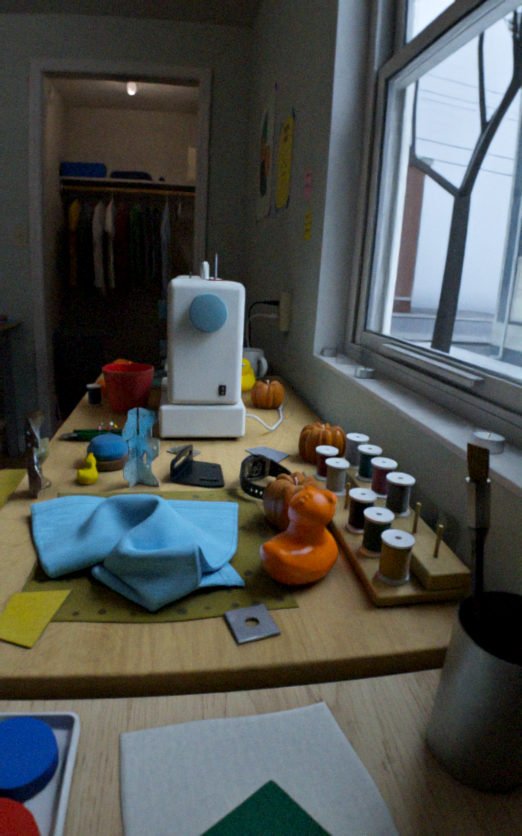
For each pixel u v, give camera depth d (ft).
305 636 1.384
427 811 0.908
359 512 1.865
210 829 0.794
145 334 14.032
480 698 0.915
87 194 12.714
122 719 1.103
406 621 1.464
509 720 0.887
